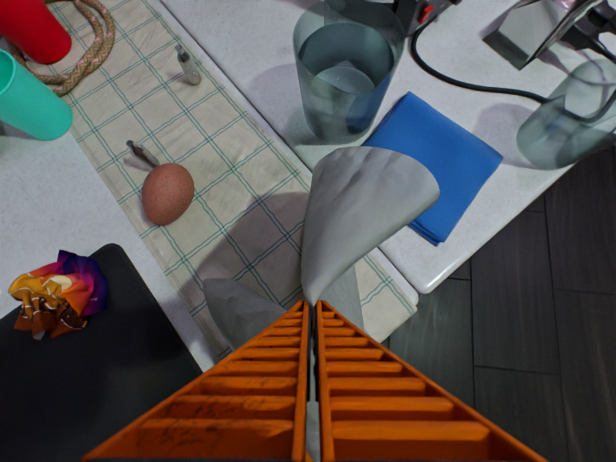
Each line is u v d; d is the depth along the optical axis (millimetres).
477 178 424
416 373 87
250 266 408
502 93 467
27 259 418
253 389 84
